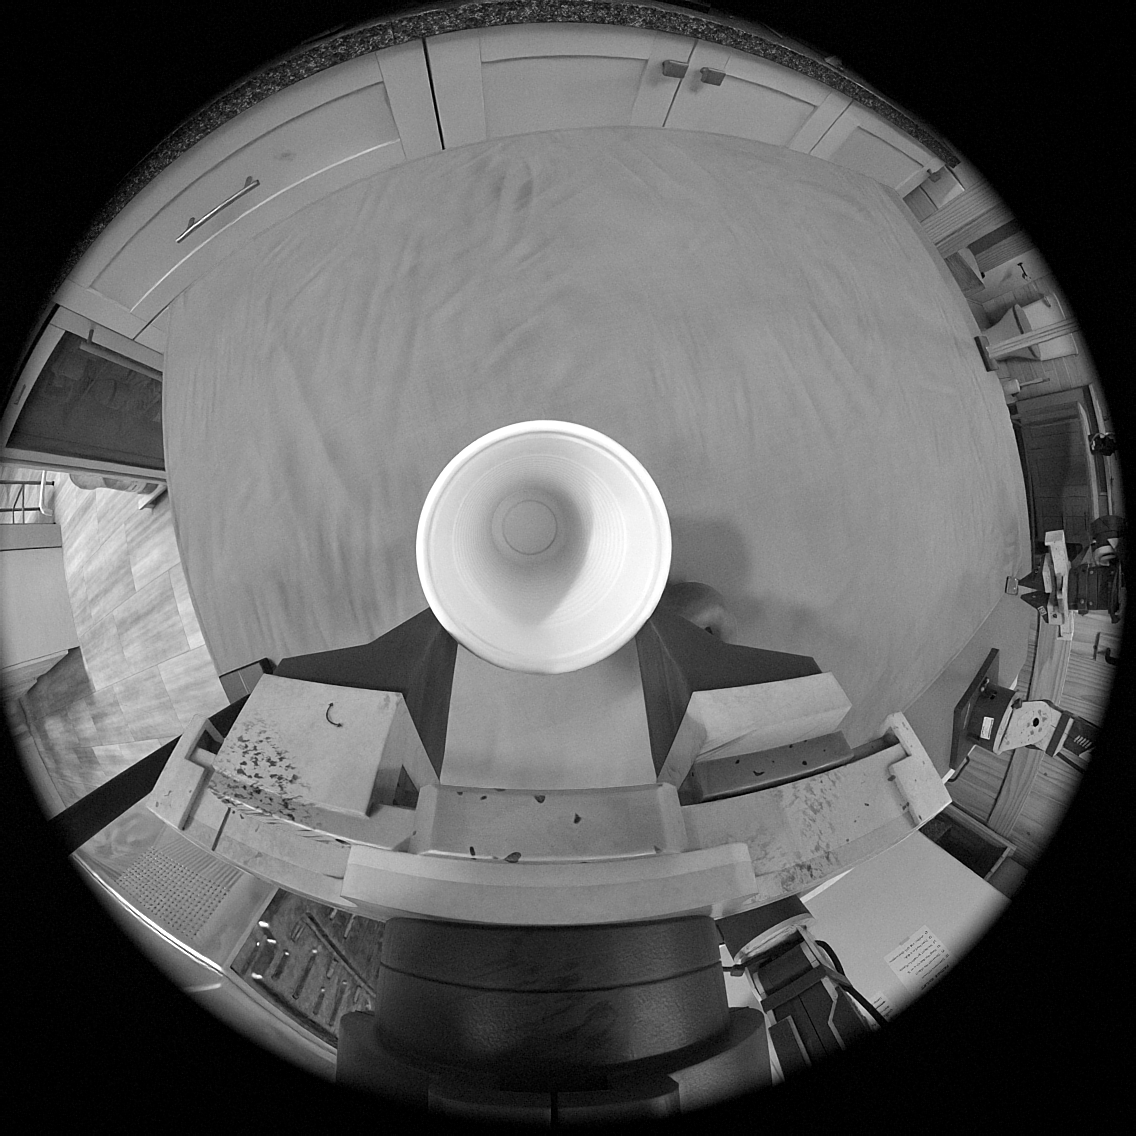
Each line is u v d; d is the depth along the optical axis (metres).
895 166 0.253
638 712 0.254
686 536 0.250
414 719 0.077
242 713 0.059
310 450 0.230
